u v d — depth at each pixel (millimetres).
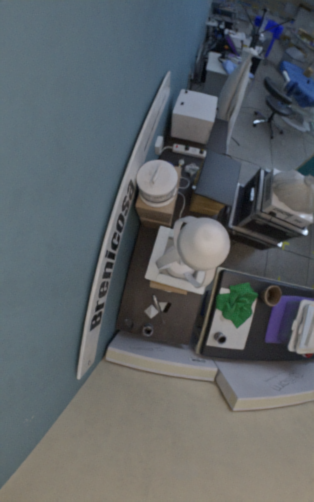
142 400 621
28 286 260
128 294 1103
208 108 1007
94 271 578
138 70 409
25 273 248
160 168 660
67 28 115
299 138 2160
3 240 189
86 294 543
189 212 1171
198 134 1146
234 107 1305
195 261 304
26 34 73
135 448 344
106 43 213
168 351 1019
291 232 1194
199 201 987
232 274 1020
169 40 531
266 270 1884
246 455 313
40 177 233
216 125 1276
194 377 863
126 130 516
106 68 265
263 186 1174
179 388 772
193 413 574
